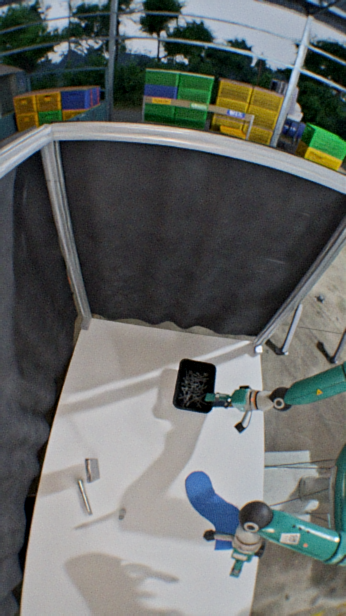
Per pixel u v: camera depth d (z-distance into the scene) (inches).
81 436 27.68
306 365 72.56
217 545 20.67
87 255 27.98
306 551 11.14
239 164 17.33
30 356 22.91
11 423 18.34
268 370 70.58
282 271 26.24
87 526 21.10
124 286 32.15
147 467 26.37
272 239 22.78
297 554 38.24
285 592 31.41
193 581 17.73
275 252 24.06
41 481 23.47
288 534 12.33
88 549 19.32
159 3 212.22
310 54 272.08
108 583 16.85
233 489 25.25
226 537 15.96
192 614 14.68
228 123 148.48
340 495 20.62
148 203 22.09
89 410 29.80
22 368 21.12
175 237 24.75
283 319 30.58
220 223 22.42
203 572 18.52
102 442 27.60
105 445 27.42
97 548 19.56
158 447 27.99
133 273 30.30
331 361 73.41
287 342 71.70
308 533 11.93
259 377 34.83
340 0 47.28
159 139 14.94
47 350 26.46
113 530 21.22
